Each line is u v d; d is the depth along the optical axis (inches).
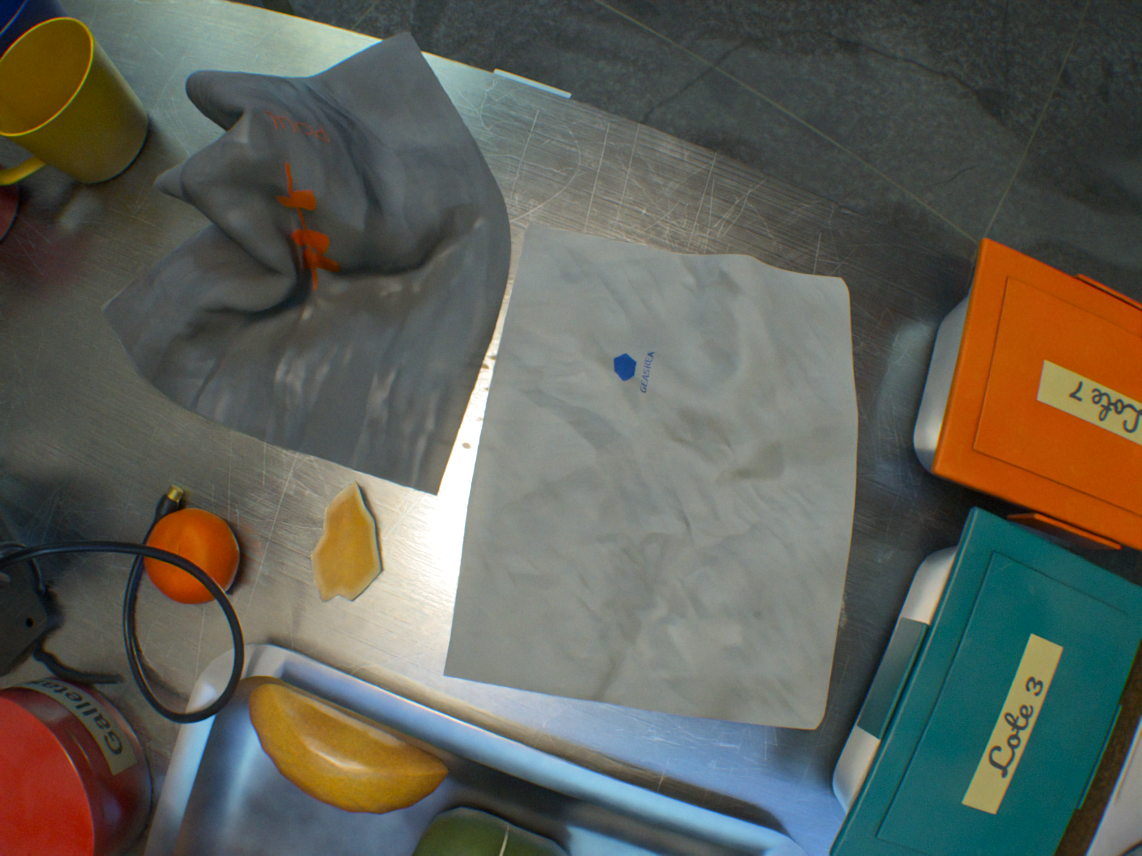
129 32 18.42
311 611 16.51
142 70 18.24
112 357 17.24
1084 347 14.34
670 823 15.11
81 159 16.27
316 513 16.78
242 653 14.60
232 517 16.77
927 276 17.47
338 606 16.53
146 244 17.59
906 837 13.13
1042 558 13.86
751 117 53.96
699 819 15.11
